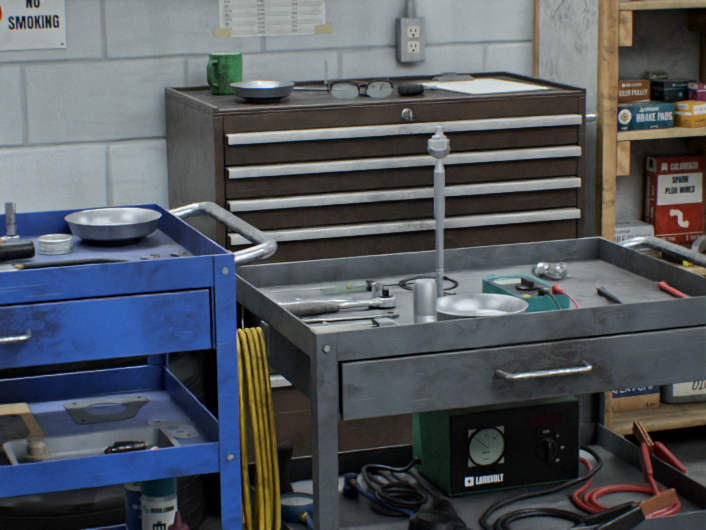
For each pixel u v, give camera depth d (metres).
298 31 4.529
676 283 2.942
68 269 2.406
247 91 4.095
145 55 4.412
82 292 2.419
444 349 2.592
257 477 2.730
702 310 2.724
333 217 4.108
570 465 3.039
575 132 4.271
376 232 4.122
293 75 4.547
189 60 4.451
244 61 4.498
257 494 2.846
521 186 4.222
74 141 4.395
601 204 4.433
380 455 3.136
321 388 2.536
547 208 4.429
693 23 4.849
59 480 2.458
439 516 2.743
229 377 2.509
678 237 4.876
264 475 2.731
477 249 3.122
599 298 2.898
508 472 3.002
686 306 2.713
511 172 4.235
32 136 4.359
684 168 4.841
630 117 4.450
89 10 4.345
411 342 2.572
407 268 3.085
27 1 4.289
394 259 3.074
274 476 2.738
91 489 3.874
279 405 4.152
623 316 2.680
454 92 4.299
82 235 2.738
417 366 2.580
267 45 4.510
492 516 2.900
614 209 4.445
